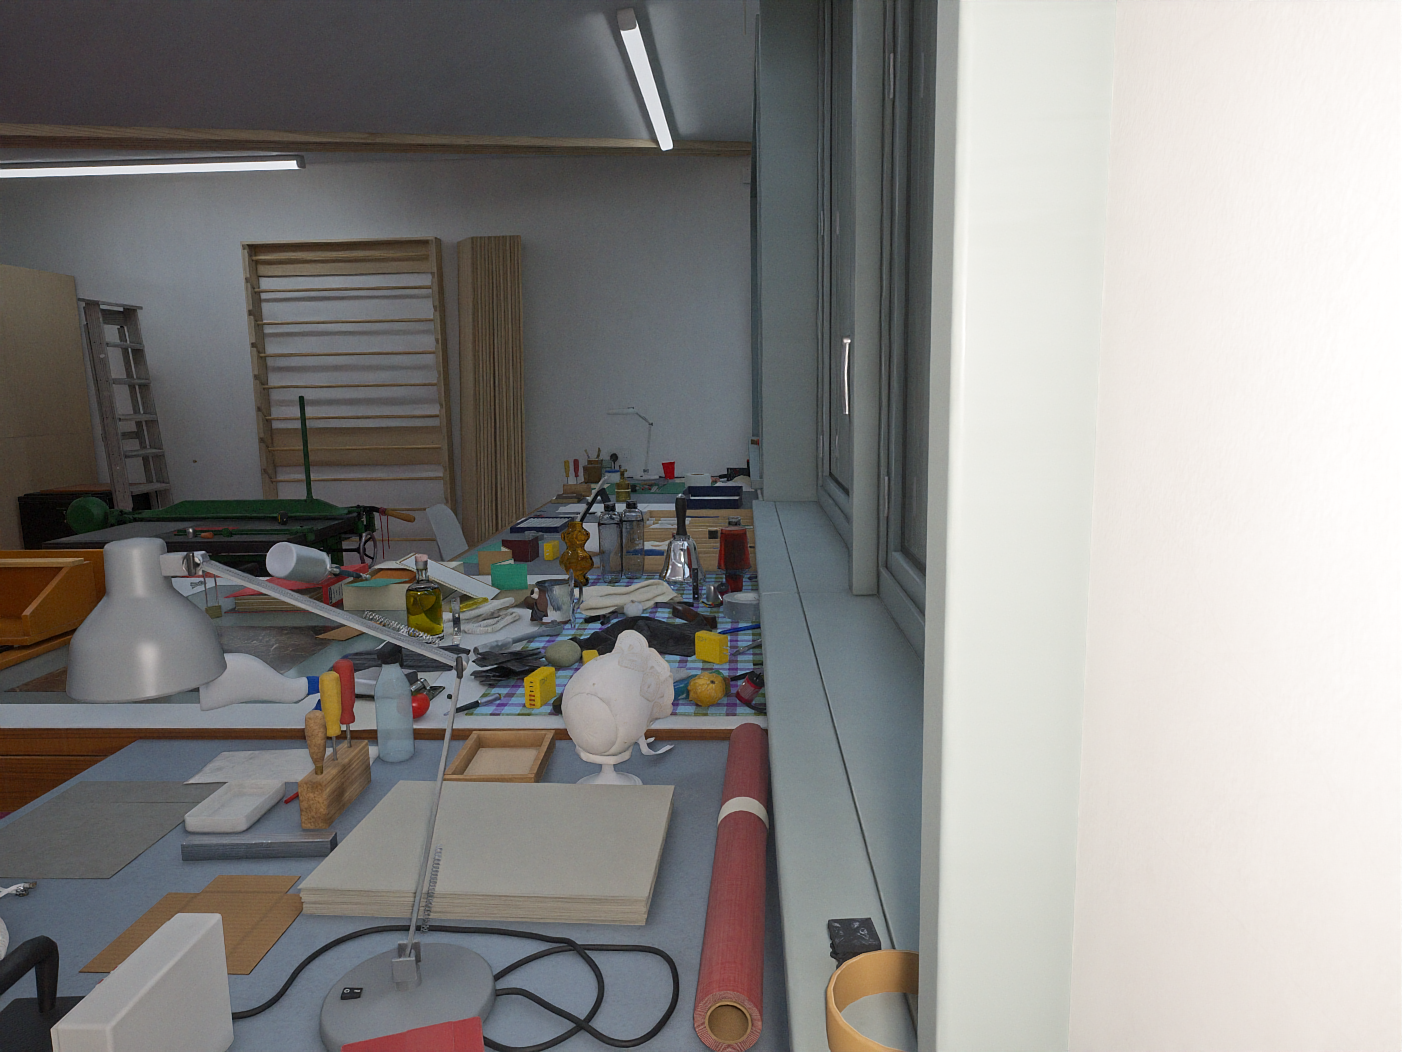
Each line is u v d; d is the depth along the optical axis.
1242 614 0.158
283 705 1.761
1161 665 0.189
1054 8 0.209
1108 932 0.219
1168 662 0.186
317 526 4.558
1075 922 0.241
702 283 5.947
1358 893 0.129
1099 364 0.220
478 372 5.886
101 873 1.197
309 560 2.436
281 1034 0.892
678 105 4.675
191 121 3.798
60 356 6.004
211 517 4.907
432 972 0.944
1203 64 0.170
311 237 6.032
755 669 1.919
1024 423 0.223
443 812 1.276
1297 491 0.142
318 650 2.133
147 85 3.390
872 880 0.608
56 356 5.970
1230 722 0.162
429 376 6.130
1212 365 0.167
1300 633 0.142
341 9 3.066
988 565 0.229
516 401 5.903
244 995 0.951
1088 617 0.229
